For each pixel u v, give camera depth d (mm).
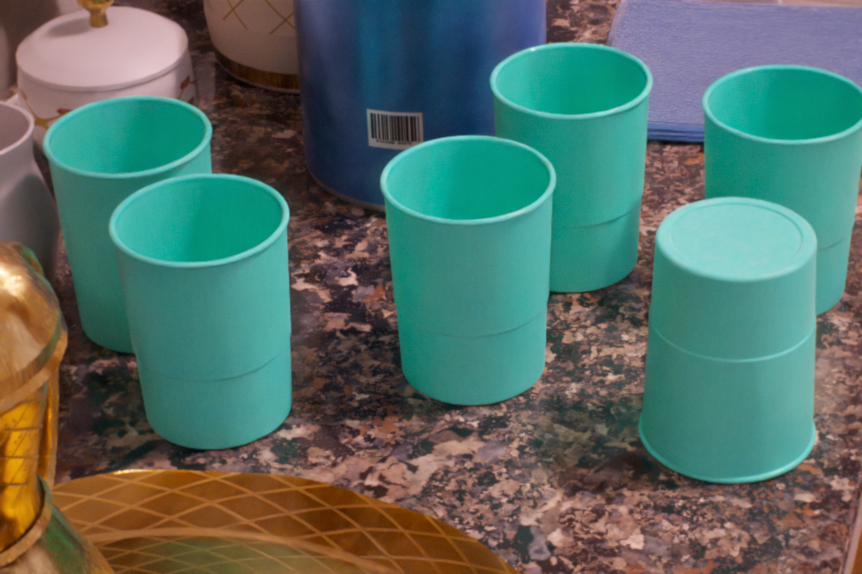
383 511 863
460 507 888
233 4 1184
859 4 3050
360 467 913
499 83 1009
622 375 964
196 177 931
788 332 865
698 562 853
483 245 898
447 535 849
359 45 1041
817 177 950
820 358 969
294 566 854
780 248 865
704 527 872
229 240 946
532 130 975
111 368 983
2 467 689
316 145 1099
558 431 930
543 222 913
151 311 891
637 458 912
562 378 963
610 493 892
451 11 1026
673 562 854
